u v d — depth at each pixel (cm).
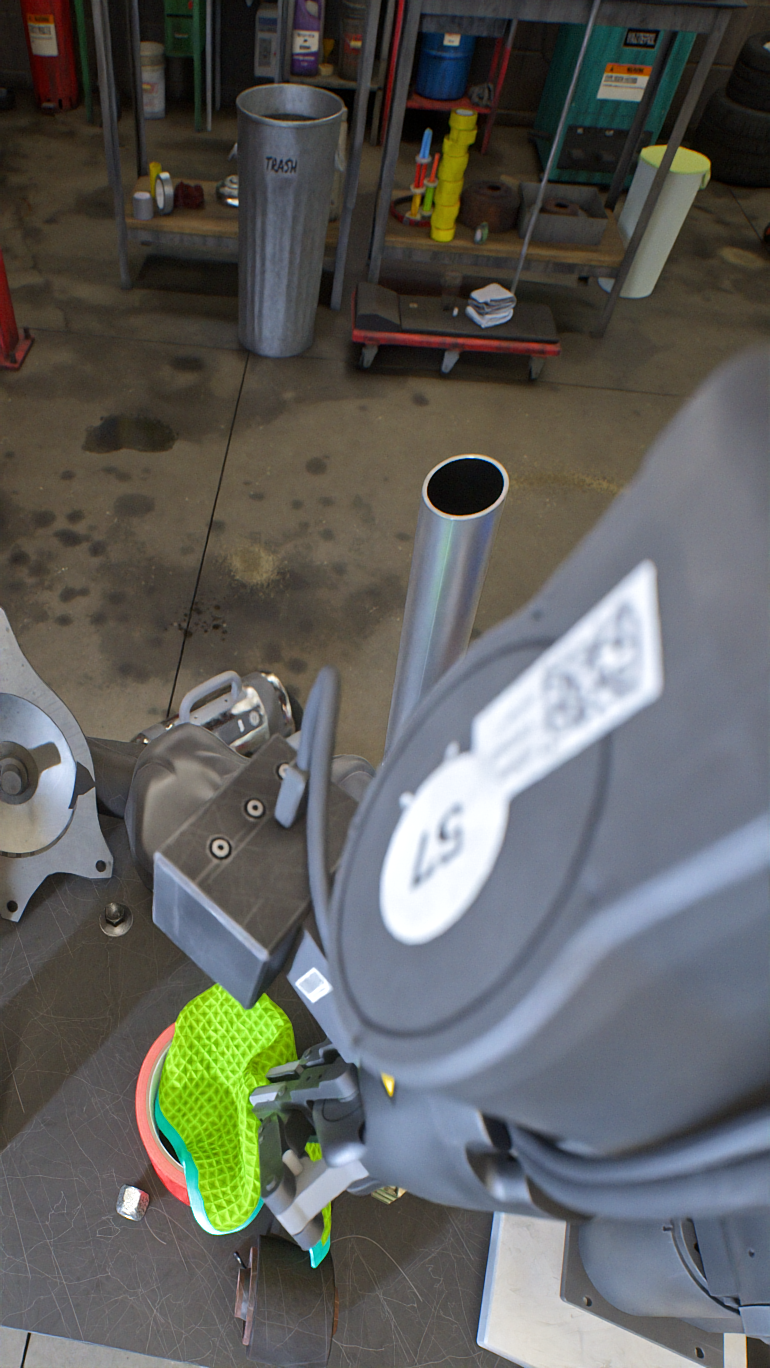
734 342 277.8
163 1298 35.6
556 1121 7.6
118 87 399.0
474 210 265.4
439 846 7.7
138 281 293.8
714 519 5.0
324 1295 30.2
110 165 256.3
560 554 209.1
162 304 283.9
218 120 397.4
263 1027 34.3
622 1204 7.9
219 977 17.8
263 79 388.7
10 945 45.1
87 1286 35.8
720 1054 6.4
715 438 5.2
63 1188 38.0
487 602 197.7
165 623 190.7
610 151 342.0
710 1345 33.4
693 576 5.1
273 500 219.5
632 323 284.1
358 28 350.3
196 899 15.8
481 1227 37.5
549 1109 7.2
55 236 314.6
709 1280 26.8
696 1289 27.5
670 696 5.1
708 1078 6.6
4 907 44.1
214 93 409.3
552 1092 6.8
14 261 300.9
